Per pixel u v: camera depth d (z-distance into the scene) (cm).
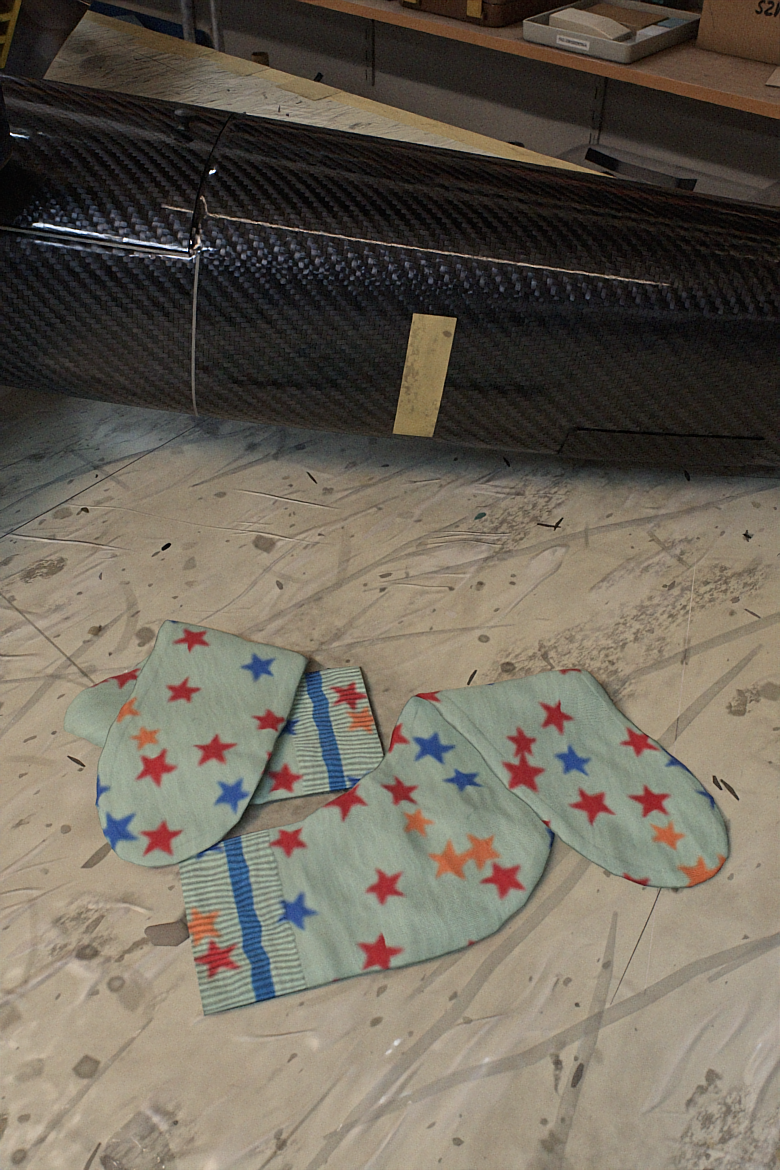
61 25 76.8
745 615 46.8
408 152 47.1
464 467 55.0
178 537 50.5
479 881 36.1
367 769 39.7
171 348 44.4
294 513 52.0
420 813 37.9
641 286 43.8
